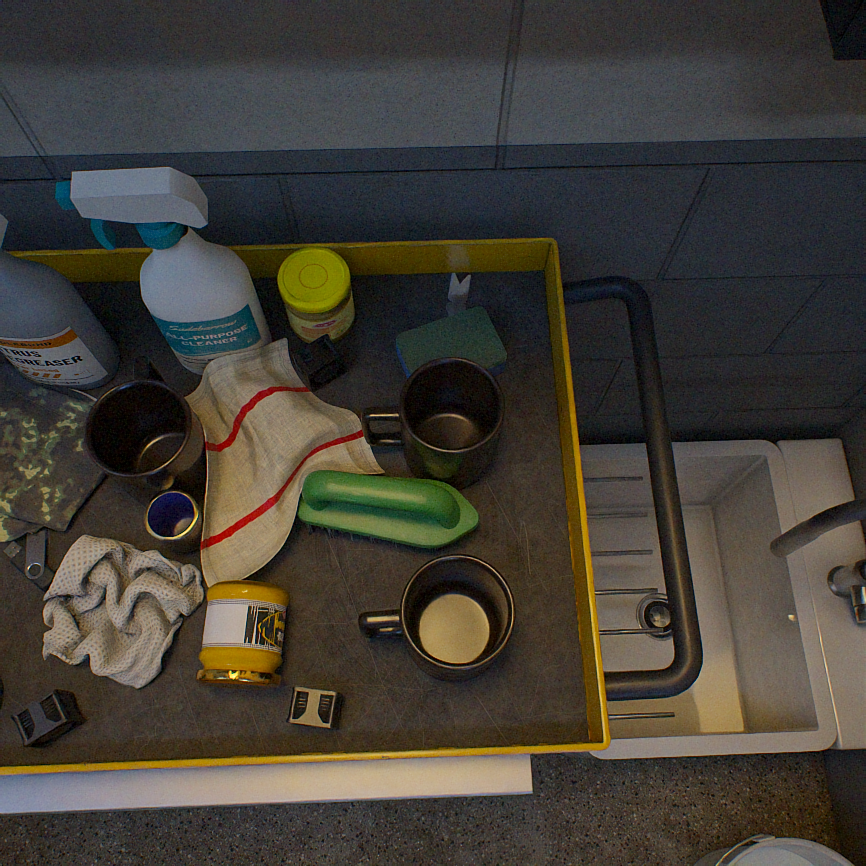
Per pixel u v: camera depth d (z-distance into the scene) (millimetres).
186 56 647
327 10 612
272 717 716
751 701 1519
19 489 773
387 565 765
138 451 794
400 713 719
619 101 709
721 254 931
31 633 740
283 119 713
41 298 691
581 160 775
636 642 1596
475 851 1490
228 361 792
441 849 1491
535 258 862
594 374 1213
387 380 833
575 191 817
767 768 1545
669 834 1503
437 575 695
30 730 676
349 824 1504
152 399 740
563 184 807
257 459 780
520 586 760
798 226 887
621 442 1482
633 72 679
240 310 732
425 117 718
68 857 1479
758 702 1488
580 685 729
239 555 759
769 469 1419
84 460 784
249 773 717
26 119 702
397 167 775
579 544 740
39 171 761
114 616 716
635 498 1636
